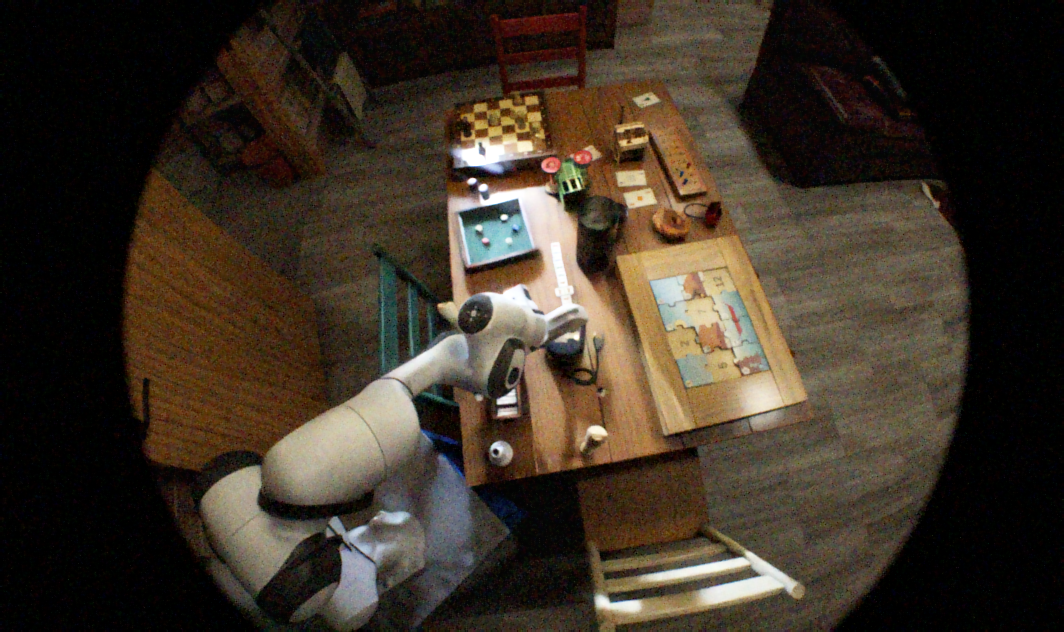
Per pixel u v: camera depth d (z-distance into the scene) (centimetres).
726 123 225.6
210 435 93.0
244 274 136.5
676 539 100.5
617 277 100.5
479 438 86.7
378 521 86.1
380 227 206.9
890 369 157.7
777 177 206.0
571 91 134.1
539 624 128.8
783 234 190.1
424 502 96.0
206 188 220.4
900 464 140.4
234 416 105.6
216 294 116.4
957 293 170.0
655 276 95.6
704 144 218.6
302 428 38.3
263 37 167.1
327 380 172.3
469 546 91.2
